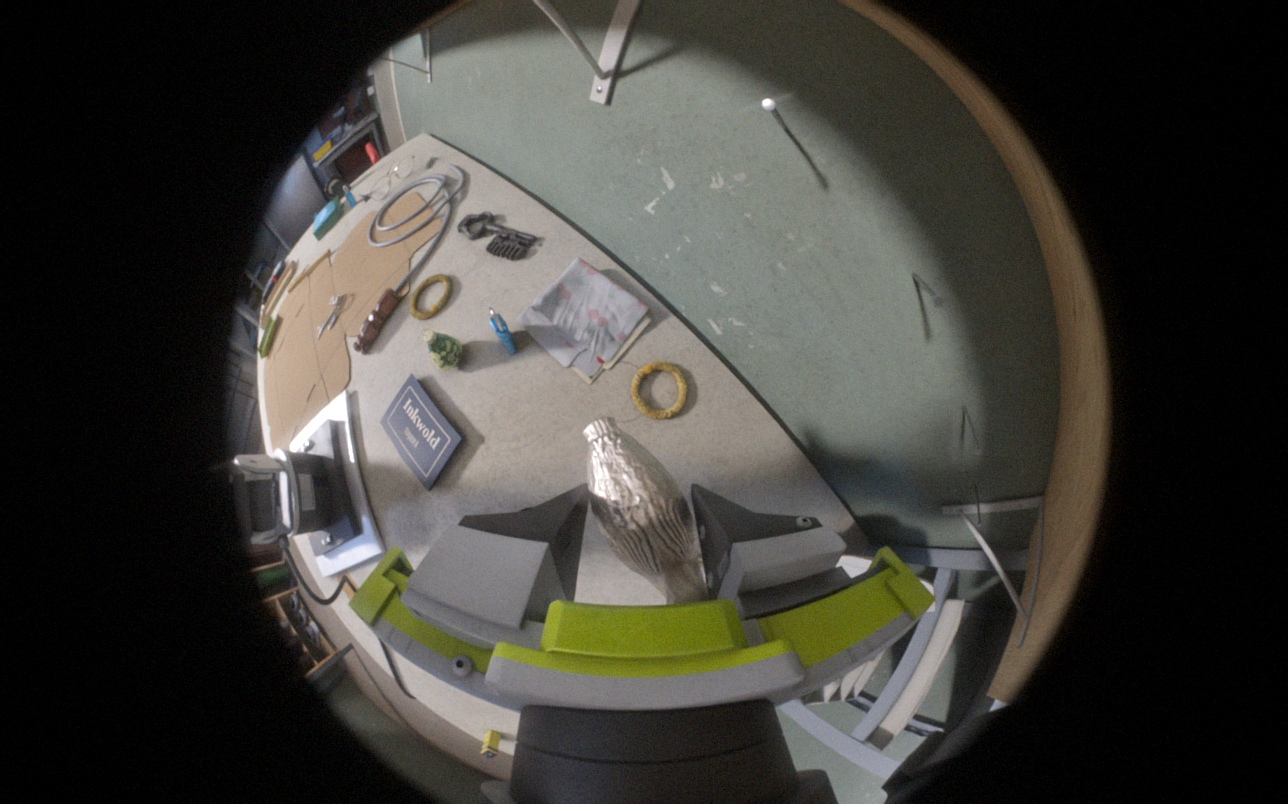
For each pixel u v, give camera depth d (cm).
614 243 30.1
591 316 26.6
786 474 32.6
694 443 28.8
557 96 12.9
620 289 27.0
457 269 22.5
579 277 25.8
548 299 24.2
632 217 24.8
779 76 6.1
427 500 17.6
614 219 26.5
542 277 26.3
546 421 23.9
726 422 30.7
